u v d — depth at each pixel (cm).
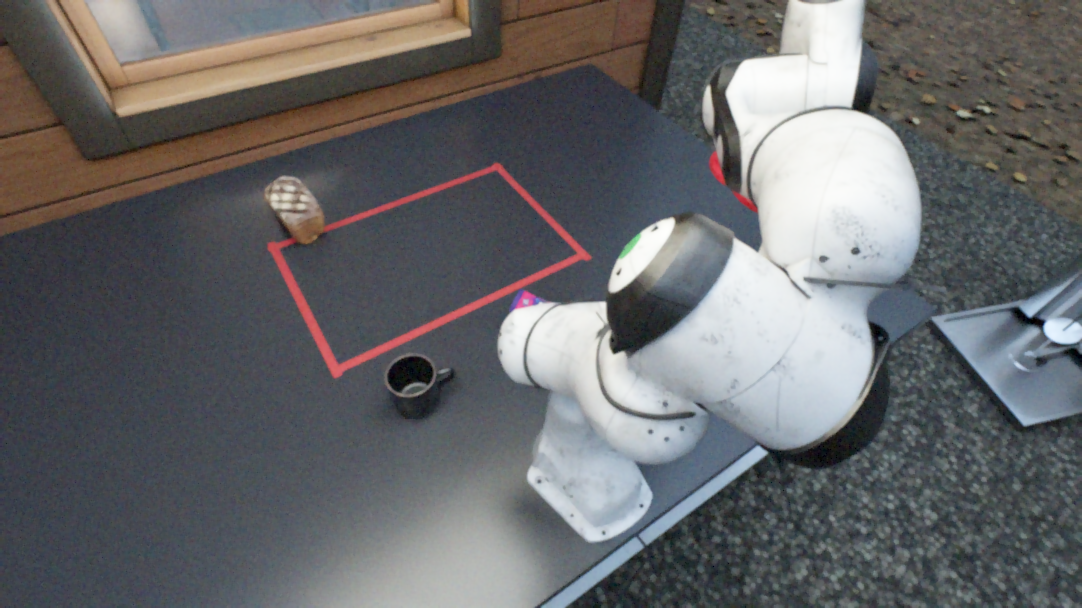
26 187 134.7
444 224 134.2
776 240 38.3
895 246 34.8
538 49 190.0
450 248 129.0
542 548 87.1
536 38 186.5
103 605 79.2
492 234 132.8
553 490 92.2
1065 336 202.1
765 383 35.4
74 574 81.6
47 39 117.1
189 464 93.0
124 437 95.5
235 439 96.3
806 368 35.2
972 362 213.0
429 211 137.0
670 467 96.9
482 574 84.3
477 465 95.4
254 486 91.2
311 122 163.1
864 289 36.8
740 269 35.3
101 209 131.7
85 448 93.9
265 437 96.8
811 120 44.3
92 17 126.0
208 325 111.6
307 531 87.1
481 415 101.6
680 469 96.7
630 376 42.8
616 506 86.4
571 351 57.4
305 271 122.2
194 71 144.4
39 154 131.7
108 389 101.3
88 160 138.1
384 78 164.3
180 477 91.6
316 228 125.3
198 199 135.7
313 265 123.5
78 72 123.6
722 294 34.6
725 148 51.9
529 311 69.0
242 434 96.9
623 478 87.0
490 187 144.2
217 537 85.8
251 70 146.1
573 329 60.7
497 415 101.8
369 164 147.9
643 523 90.4
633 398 42.4
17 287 115.4
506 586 83.4
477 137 158.4
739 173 50.5
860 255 35.2
